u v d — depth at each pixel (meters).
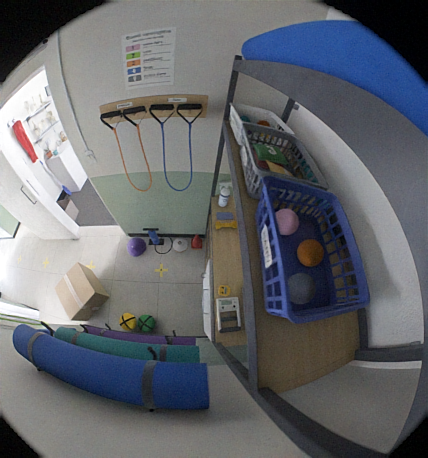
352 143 0.072
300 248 0.318
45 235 1.524
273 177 0.300
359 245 0.353
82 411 0.127
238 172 0.454
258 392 0.211
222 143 0.778
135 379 0.215
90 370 0.199
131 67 0.340
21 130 0.540
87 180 2.211
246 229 0.367
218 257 1.000
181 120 0.688
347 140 0.075
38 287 1.341
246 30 0.206
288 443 0.100
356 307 0.202
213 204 1.173
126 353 0.397
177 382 0.227
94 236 1.802
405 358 0.105
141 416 0.185
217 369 0.535
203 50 0.322
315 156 0.513
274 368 0.245
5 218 1.173
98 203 2.026
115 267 1.685
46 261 1.518
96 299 1.324
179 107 0.563
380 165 0.054
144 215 1.504
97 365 0.215
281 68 0.120
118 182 1.059
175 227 1.754
